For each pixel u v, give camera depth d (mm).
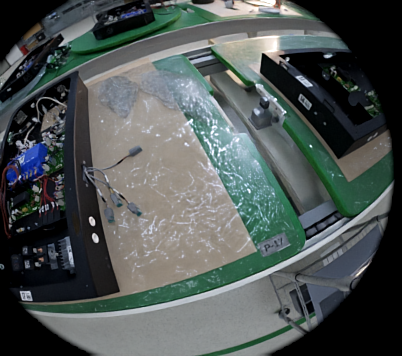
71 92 640
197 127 568
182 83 685
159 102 648
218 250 394
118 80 778
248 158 490
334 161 436
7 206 533
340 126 379
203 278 373
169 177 501
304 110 502
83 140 562
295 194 552
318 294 441
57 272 418
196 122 578
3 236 476
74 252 343
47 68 1116
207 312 933
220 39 2331
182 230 430
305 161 1269
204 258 391
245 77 648
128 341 881
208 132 552
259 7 1053
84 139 573
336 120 386
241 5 1187
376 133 374
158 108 634
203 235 416
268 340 752
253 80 638
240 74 663
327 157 446
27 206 527
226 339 818
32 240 474
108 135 617
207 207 445
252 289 954
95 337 901
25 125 794
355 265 442
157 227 443
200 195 462
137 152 546
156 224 447
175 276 382
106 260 399
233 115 1584
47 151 630
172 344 848
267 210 418
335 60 629
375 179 378
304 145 477
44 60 1141
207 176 483
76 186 422
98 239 409
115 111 671
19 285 404
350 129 361
